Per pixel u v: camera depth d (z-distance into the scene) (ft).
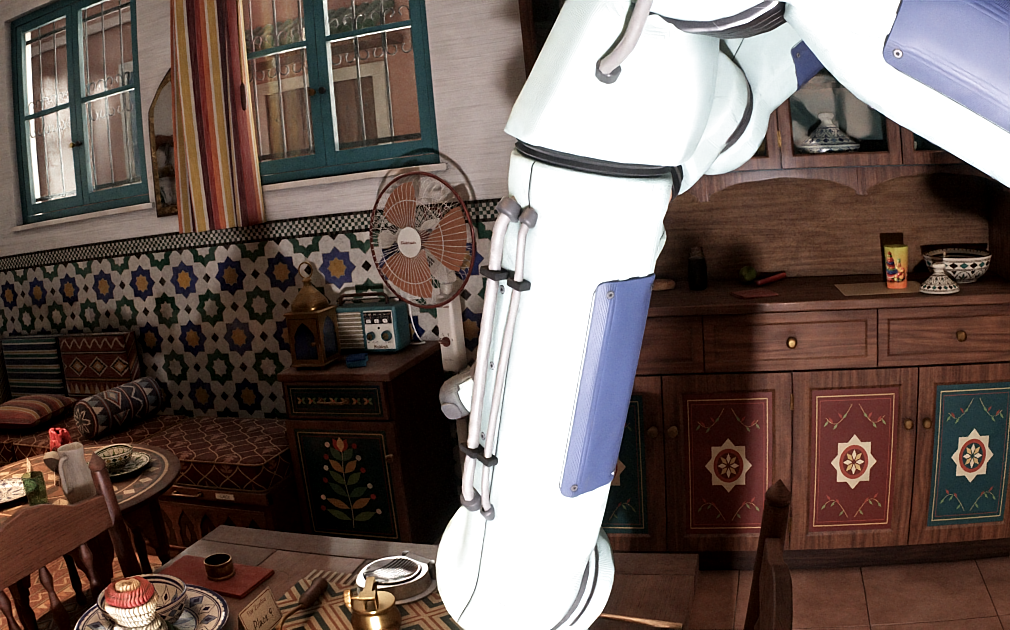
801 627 7.087
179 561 4.199
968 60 0.866
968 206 8.187
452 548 1.550
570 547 1.411
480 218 9.939
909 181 8.353
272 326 11.100
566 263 1.216
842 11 0.923
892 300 7.252
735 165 2.031
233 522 9.308
